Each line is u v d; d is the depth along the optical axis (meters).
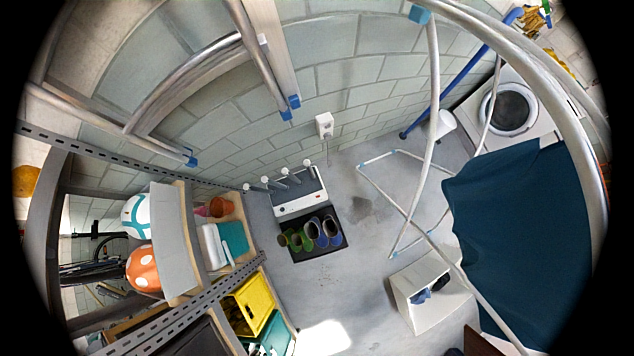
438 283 0.526
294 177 0.647
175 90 0.134
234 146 0.459
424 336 0.400
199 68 0.133
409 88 0.456
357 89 0.402
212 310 0.257
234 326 0.346
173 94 0.134
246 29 0.100
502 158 0.104
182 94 0.141
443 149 0.862
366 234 0.780
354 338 0.518
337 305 0.642
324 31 0.189
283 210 0.791
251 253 0.728
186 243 0.343
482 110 0.520
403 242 0.722
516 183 0.078
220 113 0.294
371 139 0.965
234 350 0.194
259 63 0.155
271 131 0.472
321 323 0.599
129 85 0.093
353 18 0.166
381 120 0.701
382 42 0.231
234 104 0.293
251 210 0.913
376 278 0.673
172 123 0.230
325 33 0.194
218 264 0.440
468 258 0.192
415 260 0.664
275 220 0.875
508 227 0.091
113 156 0.144
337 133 0.686
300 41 0.200
